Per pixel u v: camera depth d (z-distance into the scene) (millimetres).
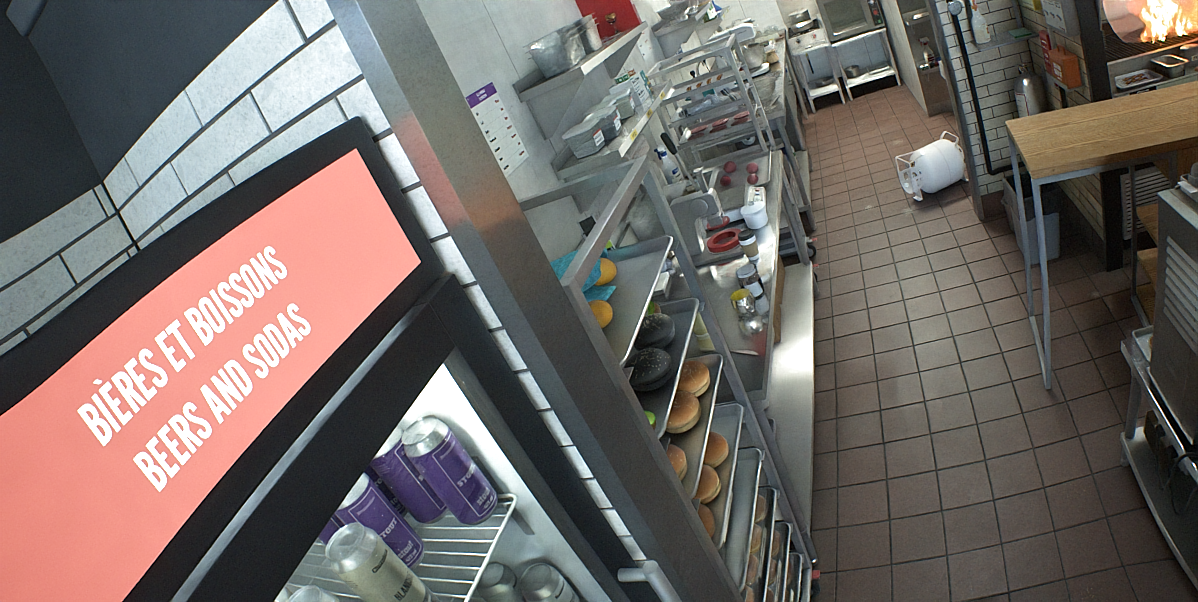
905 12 4626
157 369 366
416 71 627
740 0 6601
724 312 2039
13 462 256
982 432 2135
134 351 352
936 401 2398
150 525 326
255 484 417
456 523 916
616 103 2703
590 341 833
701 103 3381
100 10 654
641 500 854
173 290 393
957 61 2952
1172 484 1345
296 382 479
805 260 3387
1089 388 1988
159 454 350
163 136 737
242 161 714
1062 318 2377
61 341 301
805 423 2367
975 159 3190
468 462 767
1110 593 1317
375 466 771
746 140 4859
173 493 351
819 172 5009
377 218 611
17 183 692
